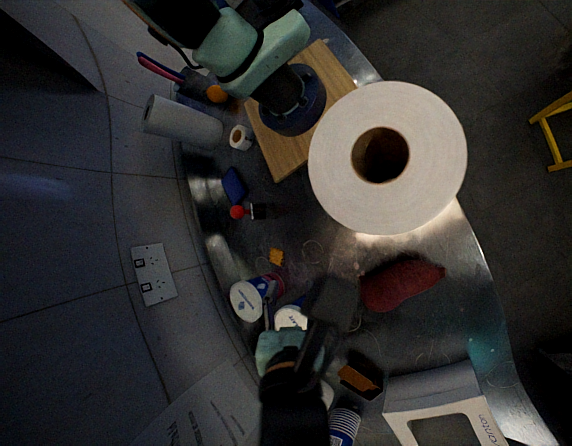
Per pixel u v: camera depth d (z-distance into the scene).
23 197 0.202
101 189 0.260
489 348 0.277
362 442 0.523
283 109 0.335
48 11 0.328
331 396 0.389
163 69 0.357
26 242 0.190
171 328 0.298
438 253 0.315
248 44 0.191
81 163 0.247
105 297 0.214
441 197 0.112
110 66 0.353
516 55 0.803
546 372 0.807
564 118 0.737
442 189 0.111
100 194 0.256
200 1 0.120
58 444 0.169
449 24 0.945
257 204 0.430
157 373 0.225
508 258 0.942
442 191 0.111
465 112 0.997
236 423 0.279
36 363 0.171
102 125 0.293
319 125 0.141
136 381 0.203
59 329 0.181
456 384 0.248
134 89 0.383
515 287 0.920
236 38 0.174
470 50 0.924
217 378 0.320
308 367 0.091
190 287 0.388
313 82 0.327
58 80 0.278
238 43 0.181
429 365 0.322
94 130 0.279
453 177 0.108
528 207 0.885
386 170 0.271
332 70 0.359
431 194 0.114
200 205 0.488
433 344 0.320
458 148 0.106
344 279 0.384
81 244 0.214
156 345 0.249
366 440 0.545
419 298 0.329
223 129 0.511
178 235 0.417
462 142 0.105
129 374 0.201
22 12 0.301
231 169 0.480
